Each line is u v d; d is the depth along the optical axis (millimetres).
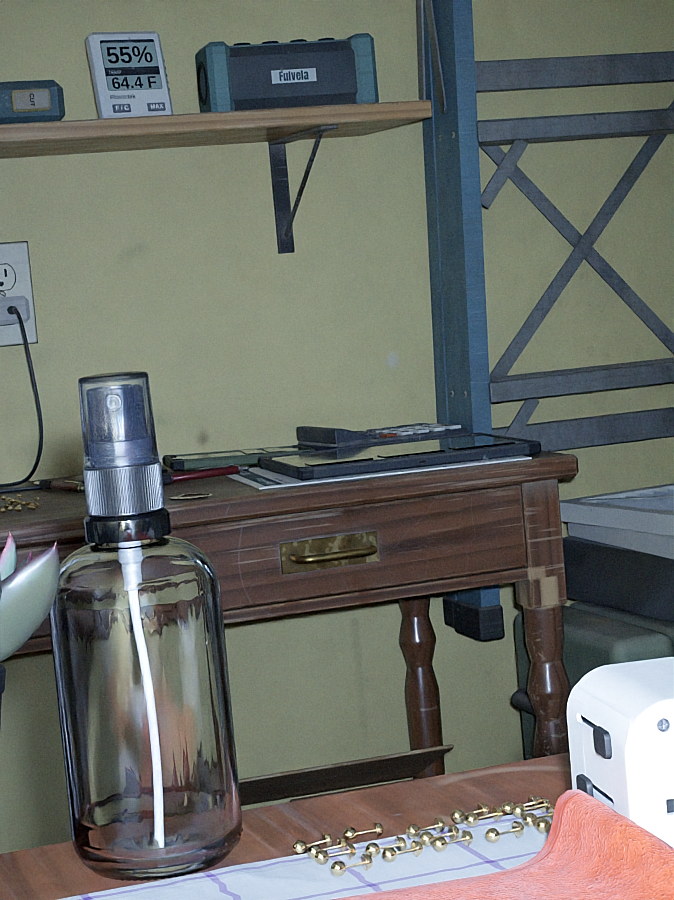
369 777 2309
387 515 1965
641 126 2381
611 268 2491
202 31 2327
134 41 2168
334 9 2380
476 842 673
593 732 613
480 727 2492
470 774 766
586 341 2514
